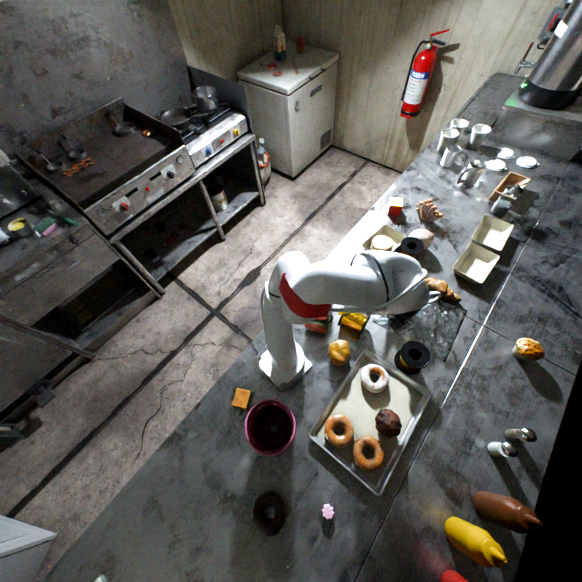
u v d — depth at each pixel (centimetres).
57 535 151.6
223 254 241.8
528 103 136.4
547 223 120.6
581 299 102.1
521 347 88.6
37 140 160.8
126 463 165.8
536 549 136.9
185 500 79.2
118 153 169.9
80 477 164.0
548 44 124.5
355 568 70.1
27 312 149.2
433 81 208.3
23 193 146.9
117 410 181.4
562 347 93.9
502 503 64.9
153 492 80.7
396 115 241.6
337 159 297.9
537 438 81.4
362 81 240.1
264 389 93.2
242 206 245.6
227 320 209.7
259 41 239.8
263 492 78.9
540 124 135.9
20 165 161.6
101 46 163.7
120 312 202.7
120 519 78.2
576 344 94.1
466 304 103.9
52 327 181.8
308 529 74.3
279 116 233.8
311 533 73.8
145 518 77.9
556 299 102.6
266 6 229.3
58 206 151.2
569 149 135.9
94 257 161.6
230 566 71.8
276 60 235.3
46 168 166.4
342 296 51.6
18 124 154.0
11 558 130.7
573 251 112.6
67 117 167.6
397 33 202.6
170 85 202.2
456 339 97.4
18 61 143.3
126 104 183.0
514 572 68.4
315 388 92.3
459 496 75.8
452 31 184.1
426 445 82.1
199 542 74.5
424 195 134.2
